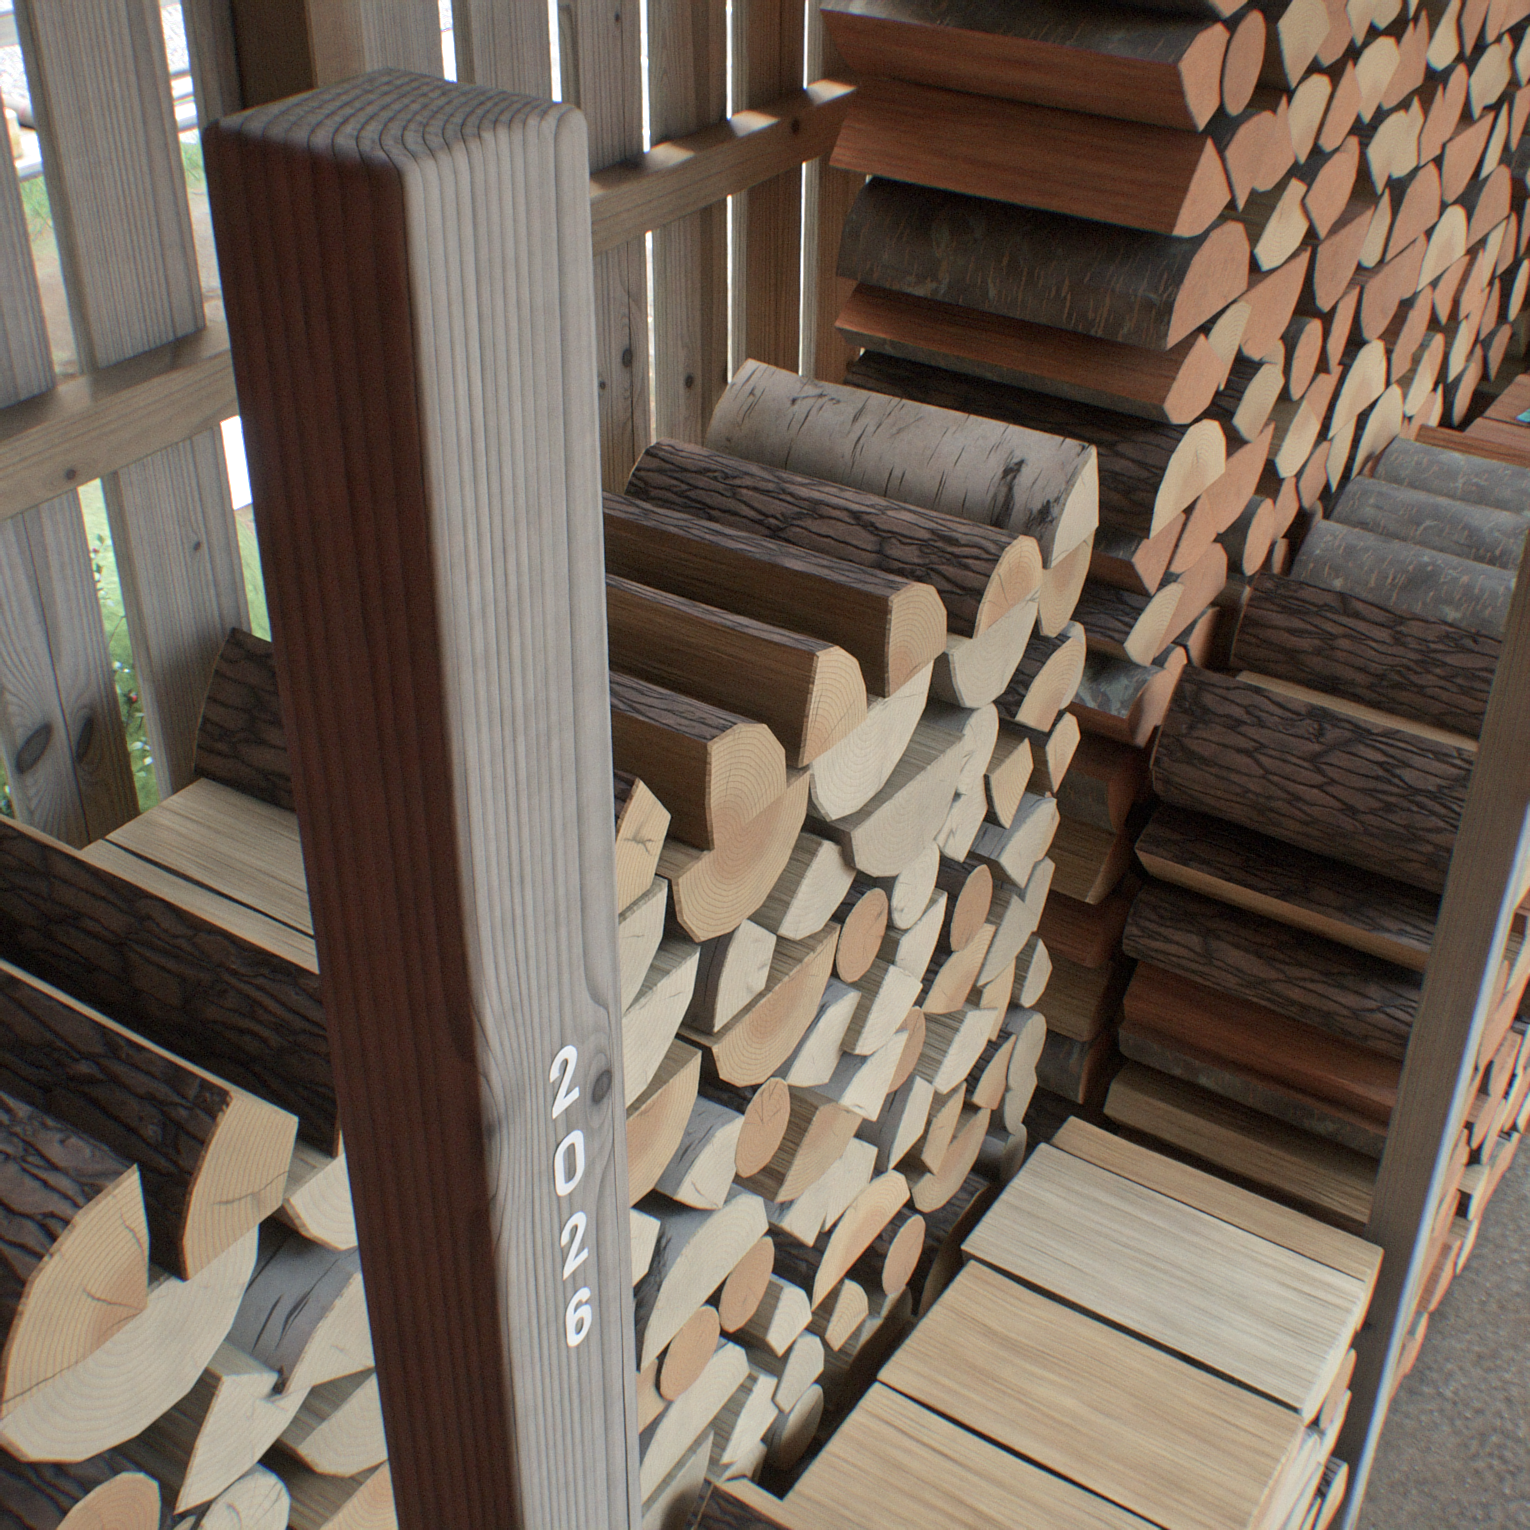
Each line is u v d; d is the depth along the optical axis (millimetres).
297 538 389
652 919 1250
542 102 364
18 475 1236
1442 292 2378
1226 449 1928
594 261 1721
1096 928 2027
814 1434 1802
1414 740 1753
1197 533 1883
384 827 415
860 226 1801
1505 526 2103
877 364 1895
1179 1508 1622
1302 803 1794
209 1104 967
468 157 343
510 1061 442
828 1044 1557
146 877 1254
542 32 1577
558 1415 514
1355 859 1827
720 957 1365
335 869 432
